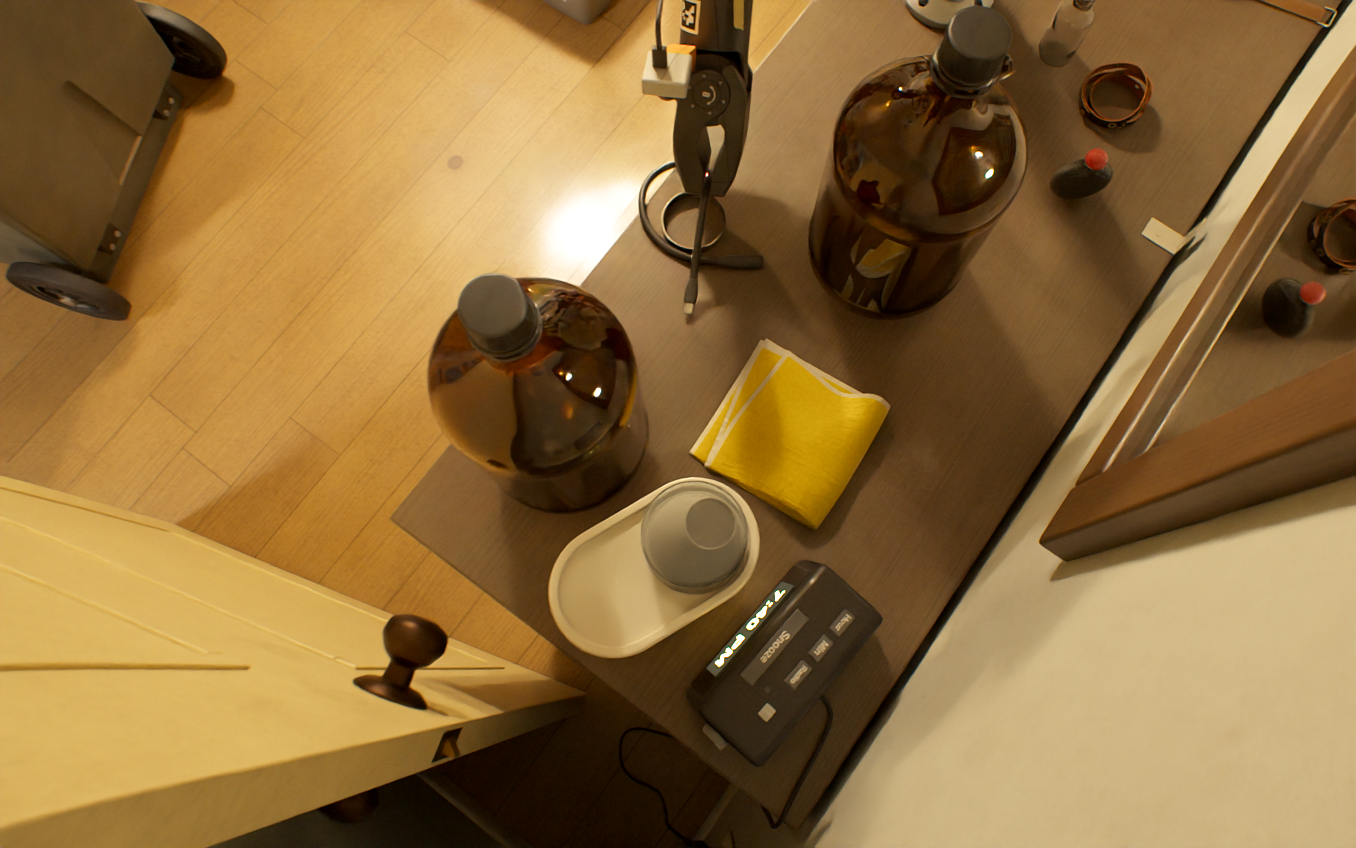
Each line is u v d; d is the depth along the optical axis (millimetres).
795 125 1001
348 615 1315
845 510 897
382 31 1984
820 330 943
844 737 846
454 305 1828
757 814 1176
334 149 1914
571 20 1989
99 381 1792
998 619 715
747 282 956
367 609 1559
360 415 1773
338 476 1744
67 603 598
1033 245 965
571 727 1631
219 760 398
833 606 810
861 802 737
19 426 1770
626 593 685
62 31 1517
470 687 1036
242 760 412
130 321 1823
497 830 1529
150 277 1846
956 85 639
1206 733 338
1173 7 1037
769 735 786
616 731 1629
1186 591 434
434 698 843
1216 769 317
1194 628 402
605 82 1951
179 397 1783
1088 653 498
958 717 644
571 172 1900
